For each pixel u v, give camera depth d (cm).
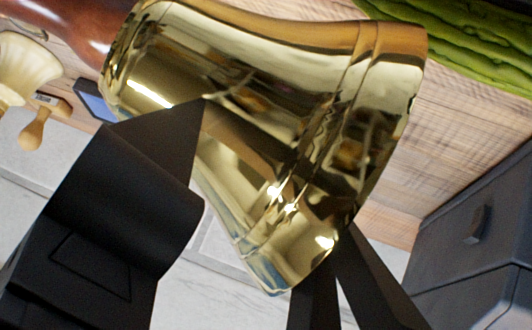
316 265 13.2
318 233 12.9
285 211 13.3
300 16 29.5
